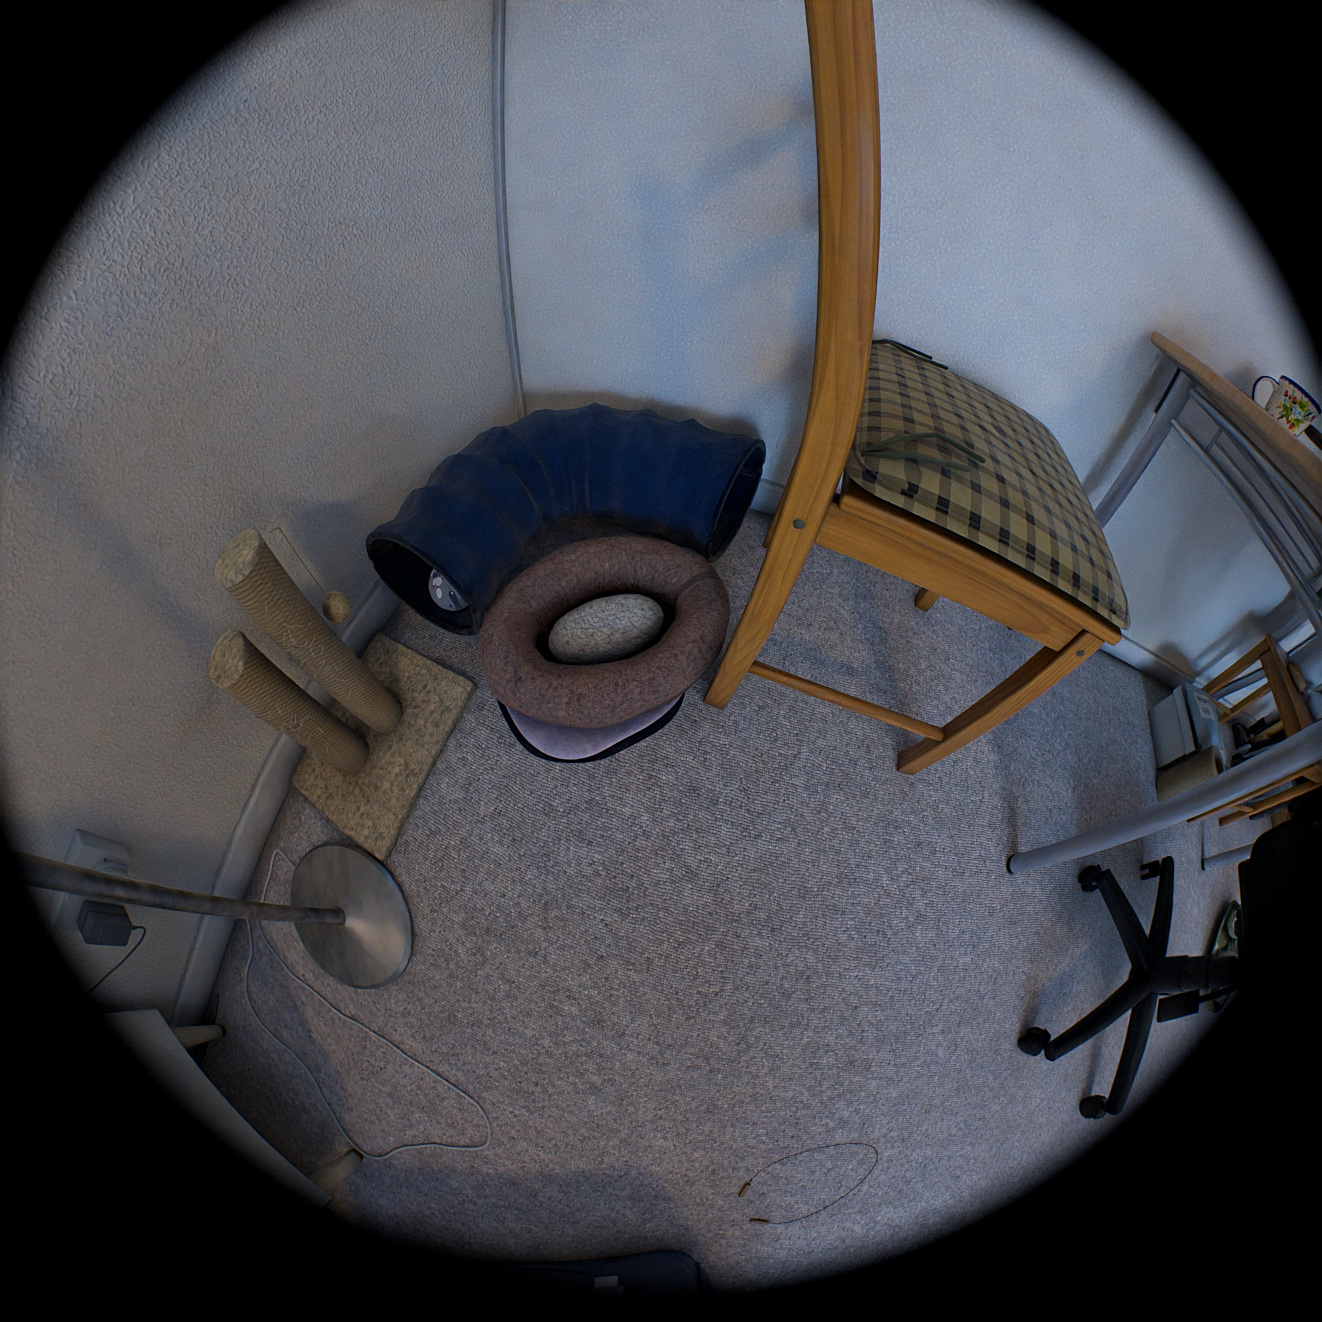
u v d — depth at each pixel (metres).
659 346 0.749
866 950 0.444
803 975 0.429
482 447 0.688
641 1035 0.373
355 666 0.489
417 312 0.544
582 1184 0.177
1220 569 0.405
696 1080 0.323
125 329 0.118
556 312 0.745
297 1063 0.204
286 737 0.511
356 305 0.423
